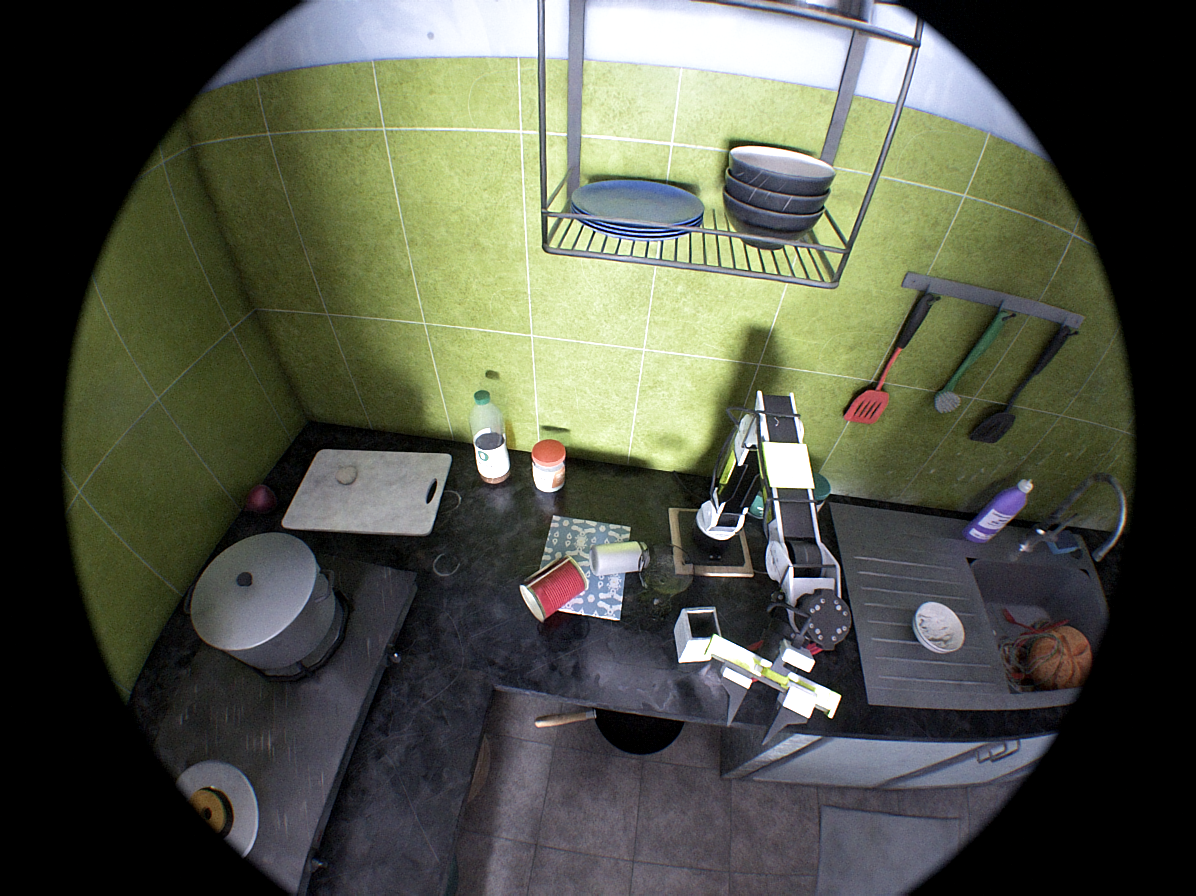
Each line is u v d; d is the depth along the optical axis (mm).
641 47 629
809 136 674
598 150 739
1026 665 1090
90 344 656
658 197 724
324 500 1139
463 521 1133
